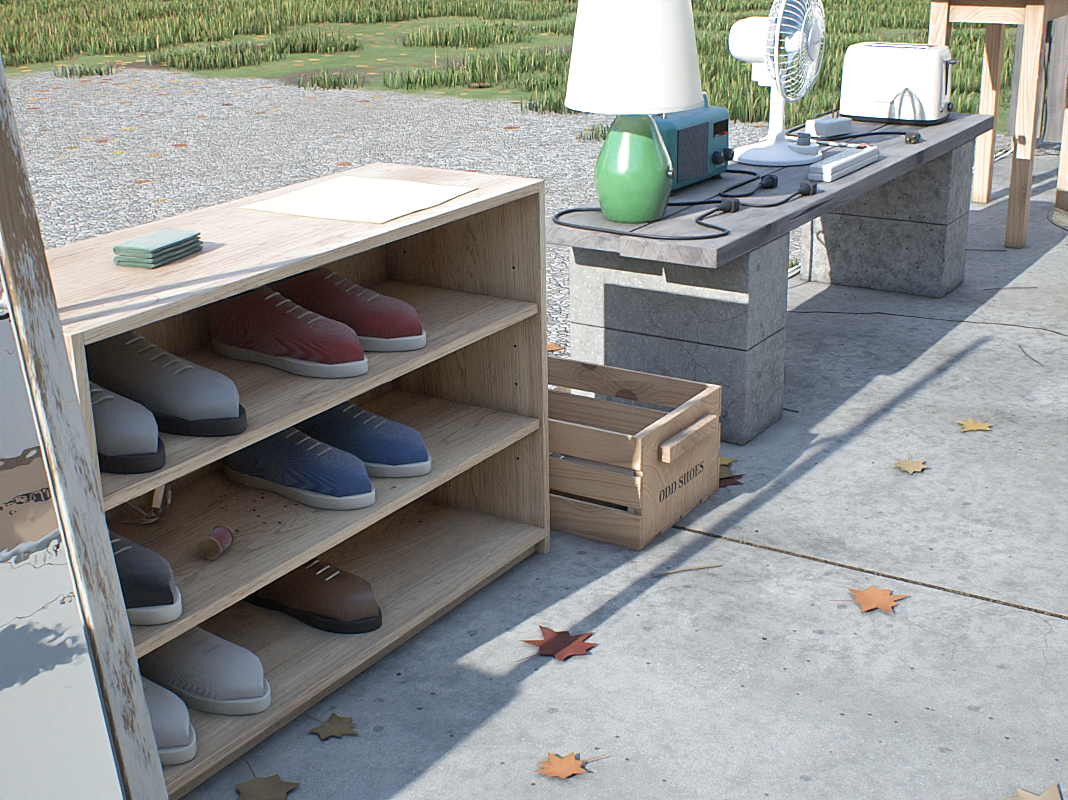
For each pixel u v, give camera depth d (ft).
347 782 6.048
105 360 6.049
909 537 8.163
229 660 6.303
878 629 7.185
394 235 6.438
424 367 8.117
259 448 6.879
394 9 39.680
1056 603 7.407
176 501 6.836
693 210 9.606
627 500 7.992
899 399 10.276
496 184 7.312
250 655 6.384
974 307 12.378
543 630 7.193
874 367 10.941
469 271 7.760
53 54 30.156
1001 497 8.657
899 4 37.604
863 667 6.847
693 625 7.255
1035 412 9.987
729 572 7.795
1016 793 5.899
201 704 6.276
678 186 10.012
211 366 6.690
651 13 8.690
